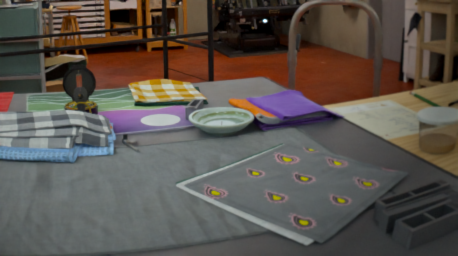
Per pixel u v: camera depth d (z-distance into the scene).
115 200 0.506
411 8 4.154
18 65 3.279
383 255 0.345
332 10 6.331
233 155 0.624
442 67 3.671
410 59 4.180
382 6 5.459
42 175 0.574
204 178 0.547
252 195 0.495
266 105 0.769
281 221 0.430
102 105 0.885
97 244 0.413
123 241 0.418
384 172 0.509
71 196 0.516
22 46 3.277
